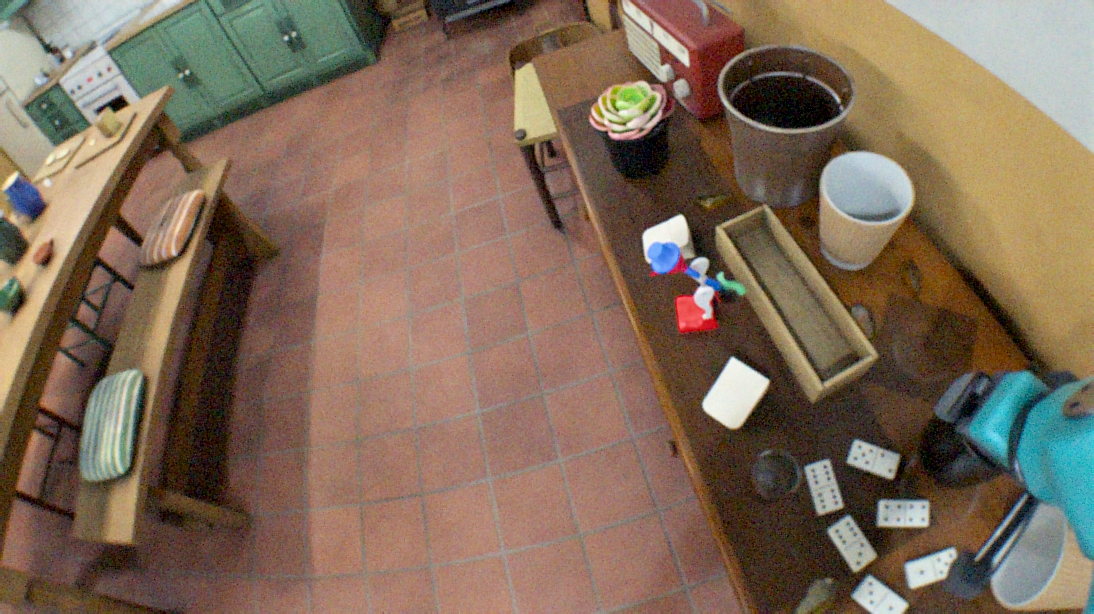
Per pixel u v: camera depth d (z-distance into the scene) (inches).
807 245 21.28
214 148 107.20
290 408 51.71
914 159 20.56
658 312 20.77
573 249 62.99
